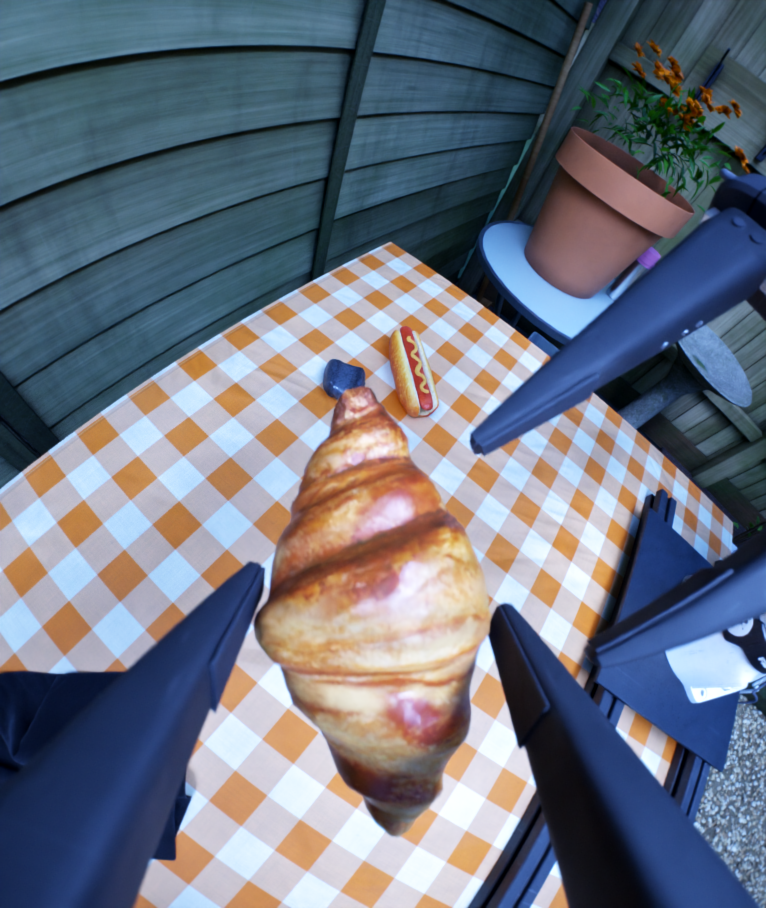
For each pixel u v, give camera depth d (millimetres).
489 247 990
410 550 85
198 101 367
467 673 93
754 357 1318
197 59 327
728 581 70
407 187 922
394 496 95
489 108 904
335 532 92
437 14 517
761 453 1446
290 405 501
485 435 101
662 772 371
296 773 299
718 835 814
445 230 1345
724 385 1182
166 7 251
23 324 381
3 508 329
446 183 1095
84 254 392
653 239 784
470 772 335
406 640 78
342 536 91
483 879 275
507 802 324
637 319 93
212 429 453
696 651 381
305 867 252
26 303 370
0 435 423
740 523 1783
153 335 599
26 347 401
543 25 745
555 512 535
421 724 78
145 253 478
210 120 398
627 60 937
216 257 593
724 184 93
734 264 85
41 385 463
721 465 1624
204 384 480
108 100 288
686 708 381
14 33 171
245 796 275
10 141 238
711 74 792
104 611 321
